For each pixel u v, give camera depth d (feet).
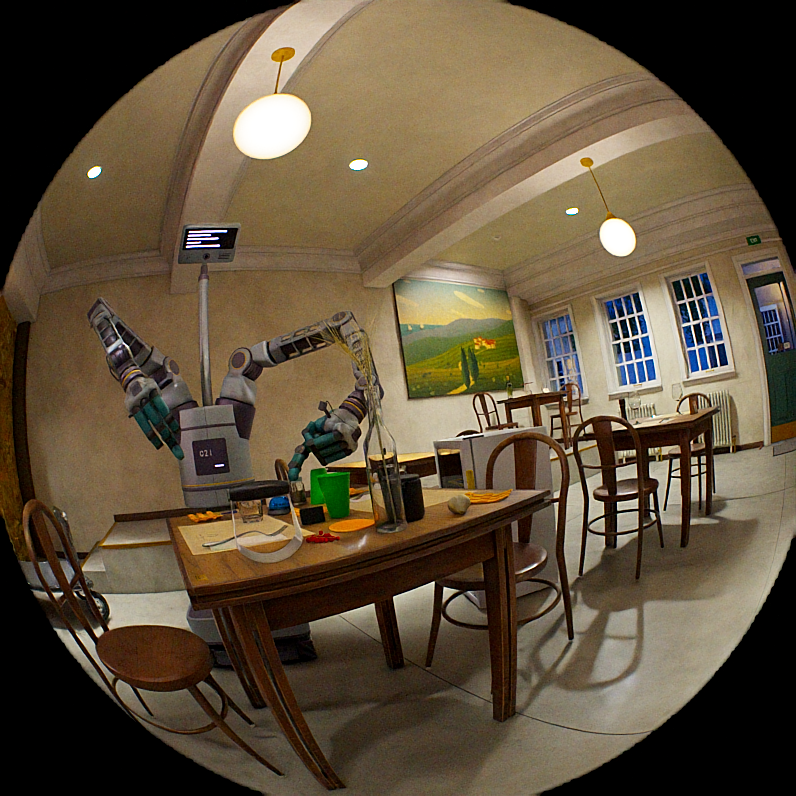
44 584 1.414
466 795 1.640
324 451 4.069
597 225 14.553
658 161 8.739
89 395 10.255
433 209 12.113
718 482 9.091
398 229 13.634
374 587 2.461
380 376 16.161
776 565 2.667
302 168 9.417
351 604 2.356
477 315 19.102
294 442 14.066
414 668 4.534
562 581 4.326
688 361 14.248
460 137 8.849
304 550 2.330
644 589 5.061
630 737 1.625
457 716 3.248
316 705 3.667
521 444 5.045
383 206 12.380
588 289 18.120
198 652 2.466
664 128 5.385
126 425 10.967
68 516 9.105
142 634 2.572
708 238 11.705
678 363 14.455
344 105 7.065
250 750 1.977
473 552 2.937
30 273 6.890
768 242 8.155
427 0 3.263
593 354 18.388
